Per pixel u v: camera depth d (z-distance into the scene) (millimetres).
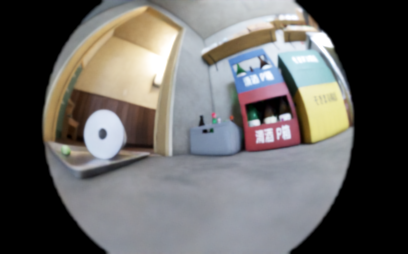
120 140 254
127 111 1232
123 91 1173
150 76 1650
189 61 894
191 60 932
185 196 96
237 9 582
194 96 854
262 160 241
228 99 990
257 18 618
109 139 222
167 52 1801
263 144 457
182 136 658
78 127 464
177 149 601
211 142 546
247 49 846
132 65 1285
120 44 933
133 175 142
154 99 1702
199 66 1058
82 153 132
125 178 116
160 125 604
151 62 1669
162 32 1179
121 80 1126
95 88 713
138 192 84
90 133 163
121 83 1131
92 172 64
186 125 709
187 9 697
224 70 1071
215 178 162
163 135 555
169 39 1414
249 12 560
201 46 1309
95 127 183
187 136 698
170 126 579
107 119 225
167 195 94
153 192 95
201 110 907
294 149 243
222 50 950
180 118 671
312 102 190
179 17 874
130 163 237
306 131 244
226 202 76
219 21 978
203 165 289
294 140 319
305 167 72
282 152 271
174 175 184
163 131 562
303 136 280
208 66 1280
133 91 1337
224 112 1003
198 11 758
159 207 64
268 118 472
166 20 727
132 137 1253
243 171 179
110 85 955
